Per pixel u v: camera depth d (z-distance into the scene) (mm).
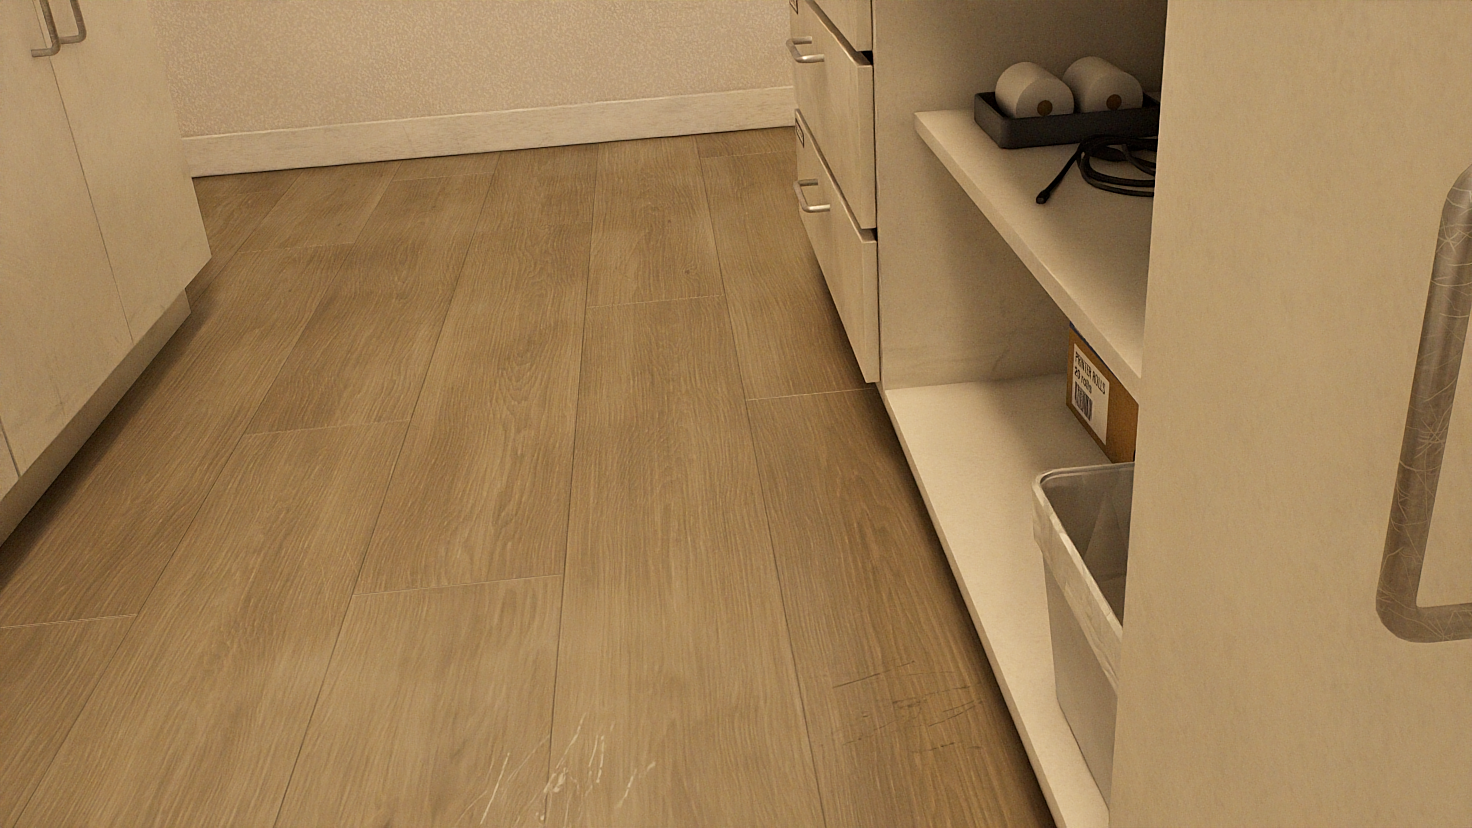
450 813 1129
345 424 1844
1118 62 1425
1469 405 367
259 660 1349
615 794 1136
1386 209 400
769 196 2684
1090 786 954
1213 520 557
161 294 2017
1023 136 1266
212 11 2989
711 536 1508
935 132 1350
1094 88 1272
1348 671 451
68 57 1774
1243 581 532
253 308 2294
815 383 1860
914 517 1515
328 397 1931
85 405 1859
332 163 3144
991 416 1494
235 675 1329
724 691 1253
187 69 3040
